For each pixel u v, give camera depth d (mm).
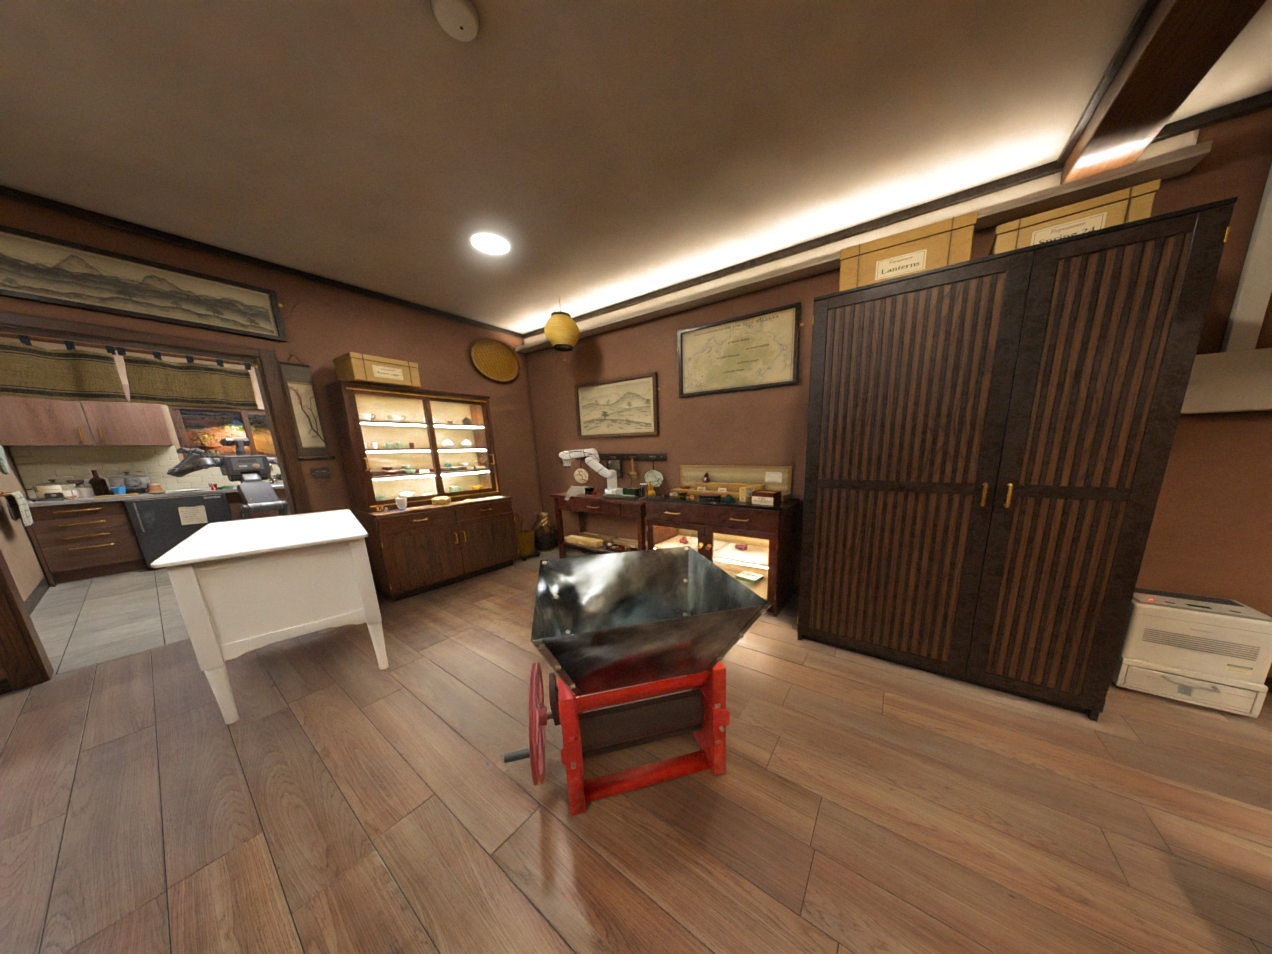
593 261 2084
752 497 2049
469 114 1161
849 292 1392
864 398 1433
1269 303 1220
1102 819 923
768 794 1008
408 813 976
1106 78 1066
